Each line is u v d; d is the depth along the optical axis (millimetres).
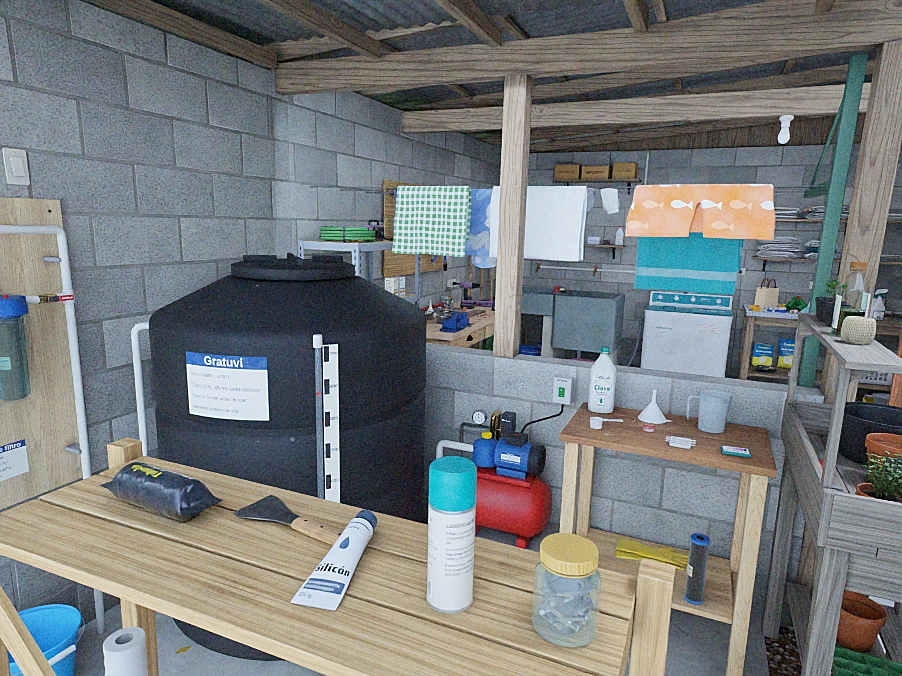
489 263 3344
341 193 3682
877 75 2073
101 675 2140
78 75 2143
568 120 3805
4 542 834
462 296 5691
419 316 2385
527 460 2505
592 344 6077
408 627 675
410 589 744
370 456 2173
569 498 2276
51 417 2158
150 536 854
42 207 2056
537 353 6511
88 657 2224
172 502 868
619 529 2702
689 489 2546
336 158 3601
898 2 2020
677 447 2123
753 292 5998
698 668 2240
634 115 3645
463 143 5332
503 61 2569
